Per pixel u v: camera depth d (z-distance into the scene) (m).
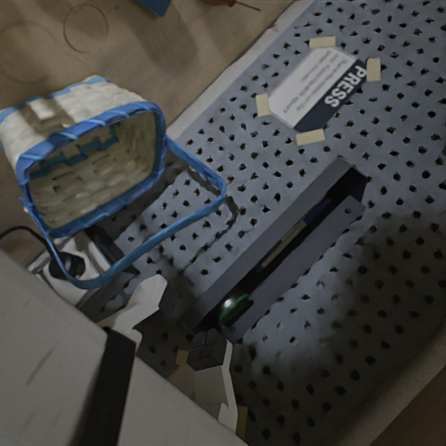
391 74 0.506
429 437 0.285
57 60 0.412
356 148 0.487
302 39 0.565
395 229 0.442
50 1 0.368
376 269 0.434
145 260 0.523
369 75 0.513
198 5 0.494
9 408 0.088
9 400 0.089
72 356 0.106
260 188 0.508
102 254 0.491
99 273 0.479
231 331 0.455
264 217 0.493
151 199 0.552
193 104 0.619
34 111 0.378
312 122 0.516
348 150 0.489
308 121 0.518
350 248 0.449
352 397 0.400
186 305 0.485
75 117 0.373
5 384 0.089
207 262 0.496
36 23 0.372
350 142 0.492
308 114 0.521
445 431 0.271
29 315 0.101
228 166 0.532
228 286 0.388
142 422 0.117
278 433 0.409
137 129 0.480
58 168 0.478
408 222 0.440
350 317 0.450
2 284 0.098
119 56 0.463
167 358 0.470
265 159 0.519
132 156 0.517
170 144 0.462
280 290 0.455
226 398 0.168
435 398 0.336
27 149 0.347
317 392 0.411
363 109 0.502
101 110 0.382
